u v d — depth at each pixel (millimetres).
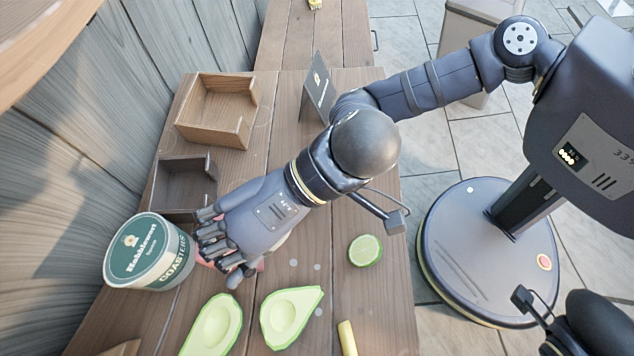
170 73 833
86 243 469
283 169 331
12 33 178
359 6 1687
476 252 972
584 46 433
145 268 388
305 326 390
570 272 1081
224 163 643
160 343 408
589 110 420
